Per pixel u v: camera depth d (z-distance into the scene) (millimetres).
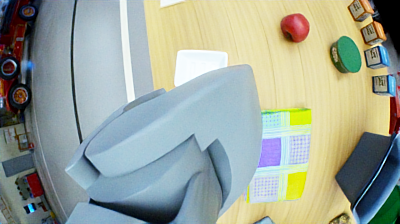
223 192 81
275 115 244
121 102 1596
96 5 1497
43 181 5790
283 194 253
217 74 57
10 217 4302
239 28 244
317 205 209
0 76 2685
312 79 186
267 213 296
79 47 1842
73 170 53
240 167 71
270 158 267
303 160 221
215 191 63
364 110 99
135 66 1398
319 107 189
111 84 1621
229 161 65
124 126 57
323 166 199
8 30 2417
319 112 191
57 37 2250
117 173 51
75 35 1862
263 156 275
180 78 308
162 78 372
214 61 275
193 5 275
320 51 152
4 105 3568
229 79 52
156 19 335
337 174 167
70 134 2463
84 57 1809
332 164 182
